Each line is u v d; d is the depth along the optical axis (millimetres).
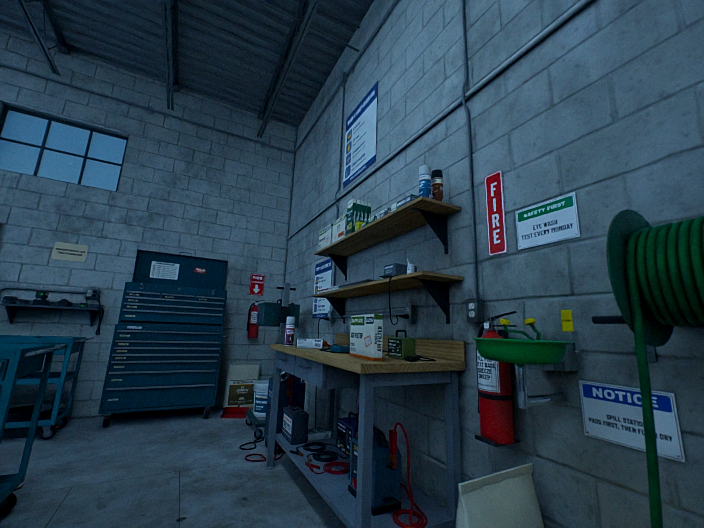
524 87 1485
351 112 3296
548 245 1284
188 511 1767
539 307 1283
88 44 3853
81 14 3478
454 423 1496
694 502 846
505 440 1227
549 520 1150
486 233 1566
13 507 1700
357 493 1251
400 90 2479
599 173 1154
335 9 3278
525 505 1095
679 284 675
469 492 1020
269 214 4759
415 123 2236
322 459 1985
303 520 1726
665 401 917
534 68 1450
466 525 973
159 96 4305
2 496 1559
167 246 4044
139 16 3475
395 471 1494
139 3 3333
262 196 4755
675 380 908
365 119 2957
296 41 3213
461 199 1746
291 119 5044
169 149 4252
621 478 985
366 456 1259
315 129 4342
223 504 1850
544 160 1348
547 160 1336
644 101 1063
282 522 1701
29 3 3379
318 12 3332
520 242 1391
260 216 4687
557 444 1158
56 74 3795
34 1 3121
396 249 2237
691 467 859
